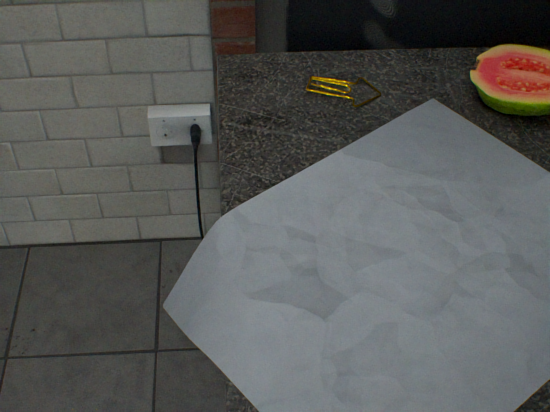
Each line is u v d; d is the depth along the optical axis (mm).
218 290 452
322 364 412
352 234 481
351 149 540
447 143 546
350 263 464
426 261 465
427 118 567
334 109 576
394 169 525
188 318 453
